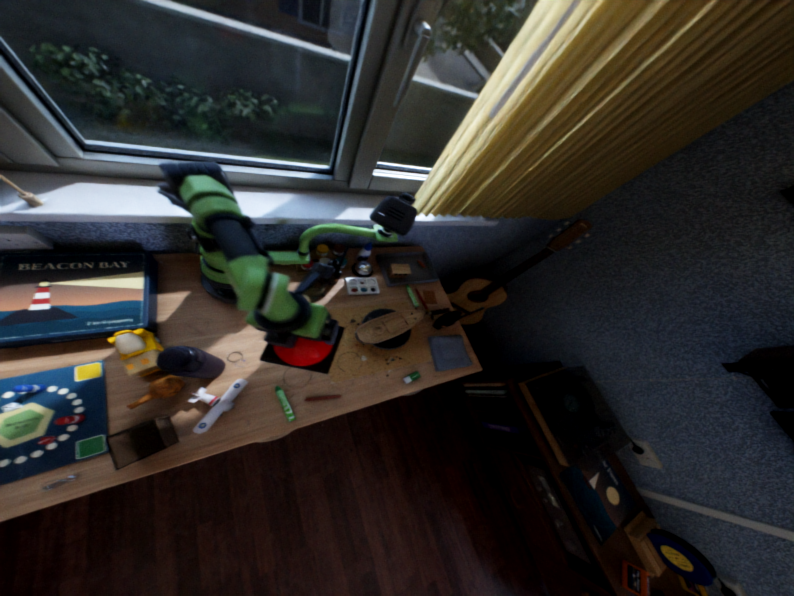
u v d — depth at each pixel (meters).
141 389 0.591
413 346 0.879
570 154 0.709
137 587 0.901
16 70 0.391
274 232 0.801
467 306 1.585
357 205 0.787
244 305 0.236
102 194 0.543
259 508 1.099
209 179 0.280
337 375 0.750
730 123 0.789
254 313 0.312
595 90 0.522
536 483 1.184
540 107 0.522
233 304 0.746
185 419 0.593
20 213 0.478
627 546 1.016
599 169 0.809
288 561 1.056
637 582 0.916
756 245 0.790
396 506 1.269
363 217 0.772
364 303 0.895
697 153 0.856
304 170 0.703
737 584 0.955
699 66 0.514
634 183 1.008
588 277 1.213
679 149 0.818
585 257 1.208
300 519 1.127
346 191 0.790
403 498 1.294
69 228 0.596
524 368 1.402
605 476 1.125
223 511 1.058
